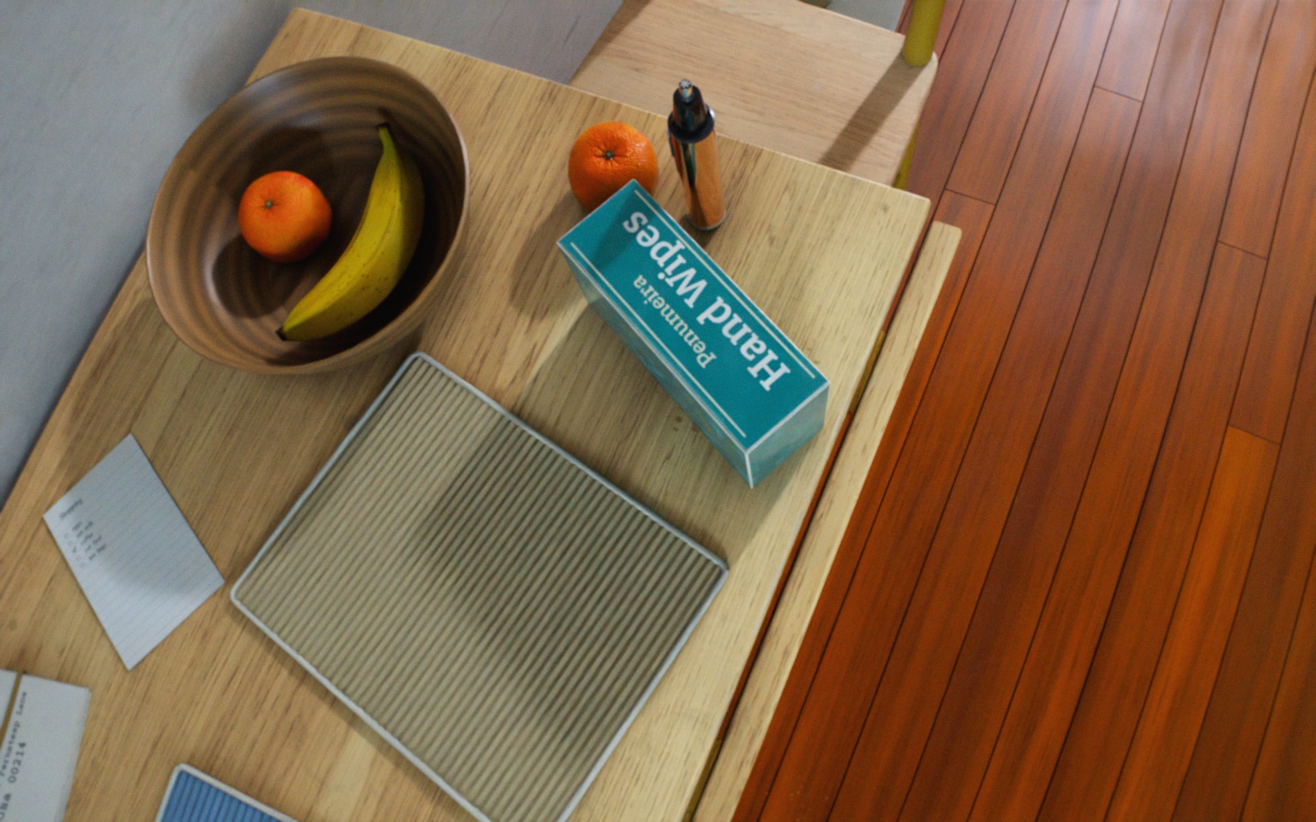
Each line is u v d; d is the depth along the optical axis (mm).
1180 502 1207
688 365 482
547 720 524
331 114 638
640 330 492
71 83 570
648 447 566
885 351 589
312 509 583
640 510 552
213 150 617
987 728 1163
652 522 549
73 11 552
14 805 552
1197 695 1133
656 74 990
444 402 591
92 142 604
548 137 644
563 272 611
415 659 546
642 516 551
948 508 1251
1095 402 1263
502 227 628
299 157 648
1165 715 1133
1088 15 1444
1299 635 1133
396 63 683
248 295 624
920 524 1250
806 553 559
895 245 582
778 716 1205
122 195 646
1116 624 1175
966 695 1178
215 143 616
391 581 562
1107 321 1294
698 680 522
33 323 611
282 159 646
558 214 624
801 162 609
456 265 575
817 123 944
